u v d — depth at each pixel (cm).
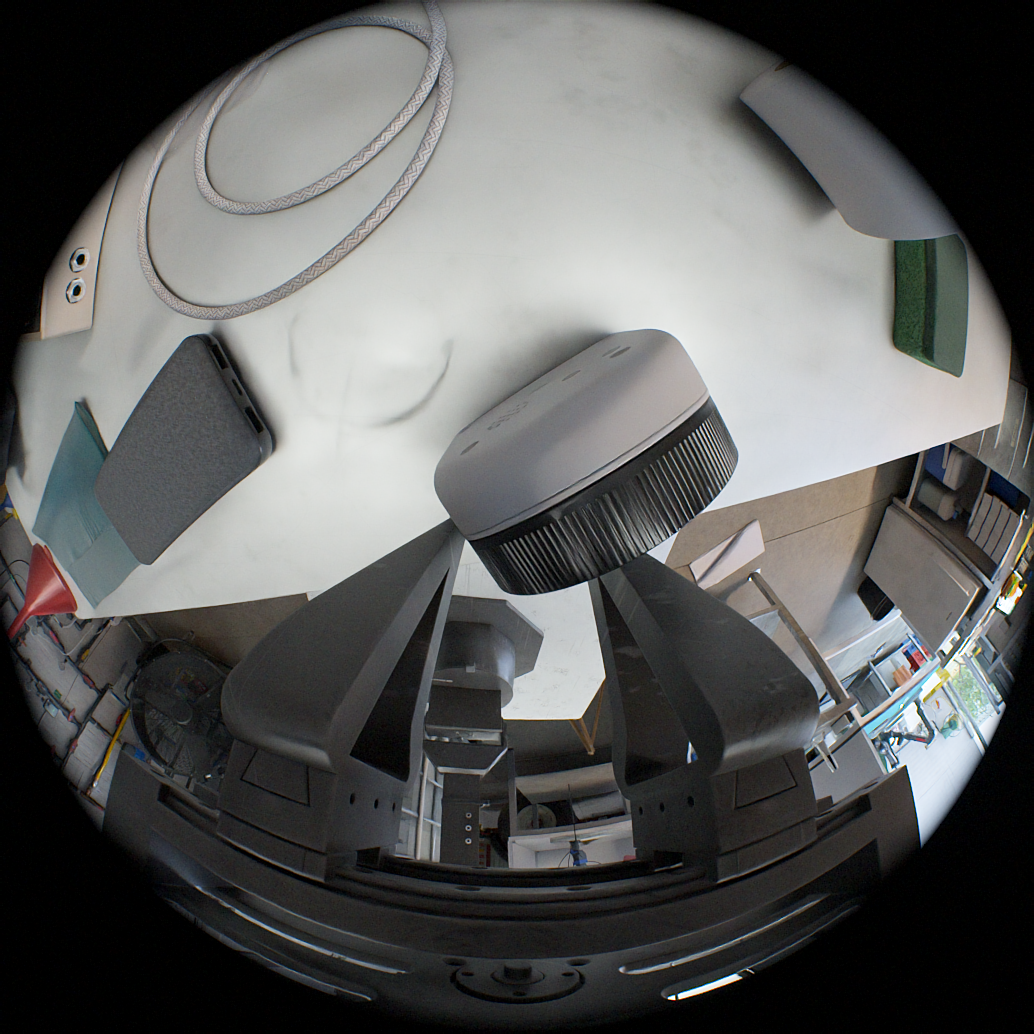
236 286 9.4
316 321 10.7
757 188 8.0
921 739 99.1
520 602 43.9
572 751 229.2
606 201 9.1
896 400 12.5
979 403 11.5
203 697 126.3
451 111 6.8
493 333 11.6
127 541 12.5
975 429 12.9
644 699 7.0
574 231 9.7
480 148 7.9
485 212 9.3
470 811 28.0
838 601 164.0
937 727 143.6
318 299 10.3
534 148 7.9
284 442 13.1
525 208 9.2
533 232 9.7
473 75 5.9
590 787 227.8
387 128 6.7
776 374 12.3
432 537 8.6
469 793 29.7
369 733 6.6
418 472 14.2
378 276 10.2
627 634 8.1
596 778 213.6
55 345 7.0
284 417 12.5
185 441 10.6
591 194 8.9
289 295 10.0
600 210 9.3
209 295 9.3
